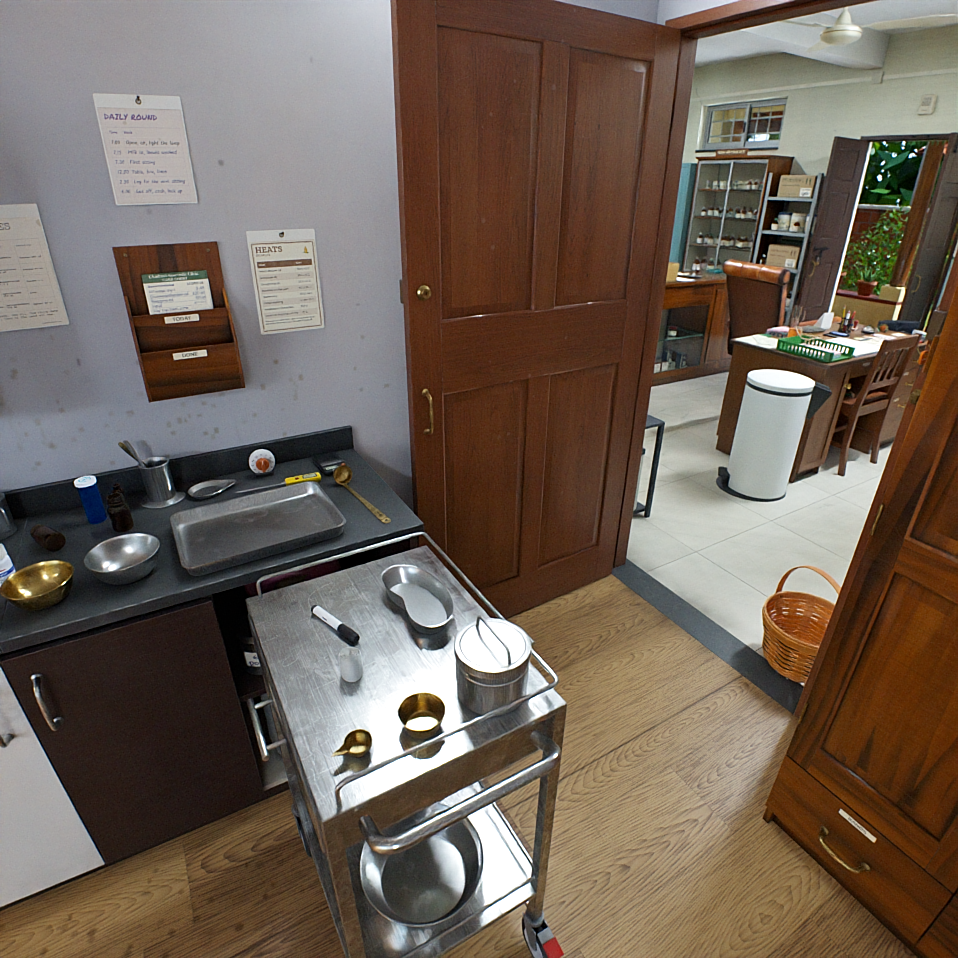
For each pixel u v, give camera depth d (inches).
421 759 33.75
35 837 49.93
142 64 48.48
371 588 48.29
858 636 48.47
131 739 51.06
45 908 54.13
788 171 226.83
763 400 121.70
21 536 54.00
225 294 58.69
